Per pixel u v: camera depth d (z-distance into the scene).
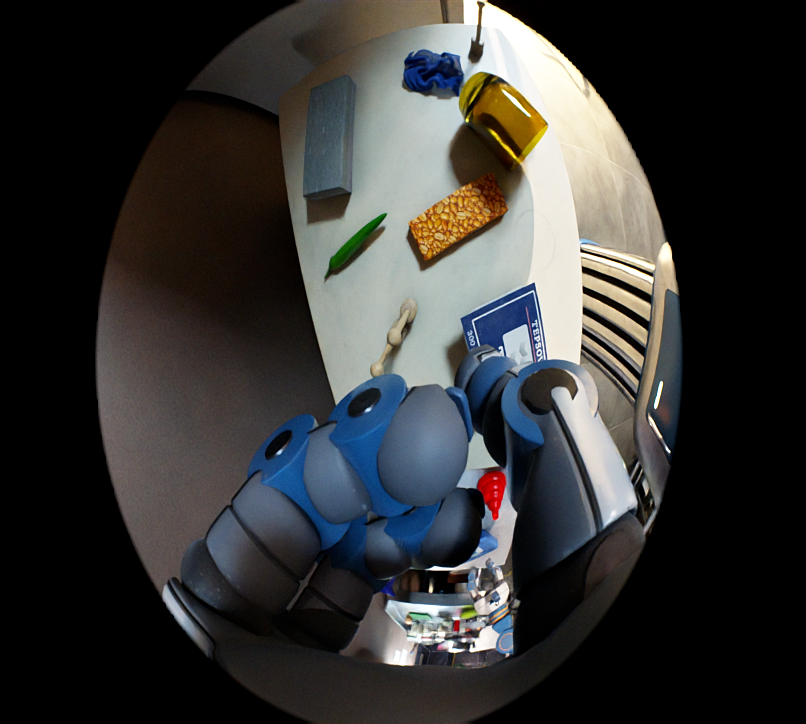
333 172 0.201
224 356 0.348
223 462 0.309
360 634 0.590
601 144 0.390
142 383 0.148
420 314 0.265
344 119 0.176
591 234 0.714
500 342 0.206
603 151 0.408
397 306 0.269
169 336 0.215
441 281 0.245
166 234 0.181
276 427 0.476
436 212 0.207
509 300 0.189
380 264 0.257
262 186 0.440
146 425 0.146
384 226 0.240
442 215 0.206
